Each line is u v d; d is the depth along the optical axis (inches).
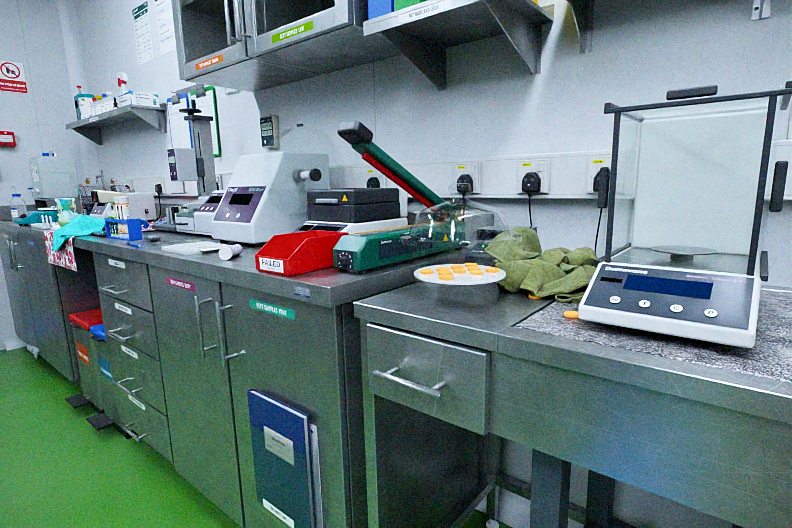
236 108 80.36
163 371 56.80
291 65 59.69
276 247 39.70
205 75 64.11
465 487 53.33
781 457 18.17
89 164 128.71
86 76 123.28
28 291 99.29
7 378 100.09
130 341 62.75
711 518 42.04
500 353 25.76
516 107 47.62
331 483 37.35
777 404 17.60
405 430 42.30
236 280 39.95
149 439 64.26
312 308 35.18
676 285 24.13
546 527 28.96
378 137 60.40
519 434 25.82
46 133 120.75
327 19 45.88
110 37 109.35
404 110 56.96
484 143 50.64
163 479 64.42
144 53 99.22
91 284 89.35
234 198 56.50
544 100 45.64
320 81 65.72
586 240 45.22
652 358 21.20
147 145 105.90
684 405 20.12
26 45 115.72
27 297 100.94
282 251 40.26
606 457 22.78
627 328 25.47
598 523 41.17
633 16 39.57
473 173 49.70
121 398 69.43
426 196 43.27
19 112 115.99
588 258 35.86
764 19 34.19
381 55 55.88
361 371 36.51
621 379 21.23
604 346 22.83
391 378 28.38
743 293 22.32
